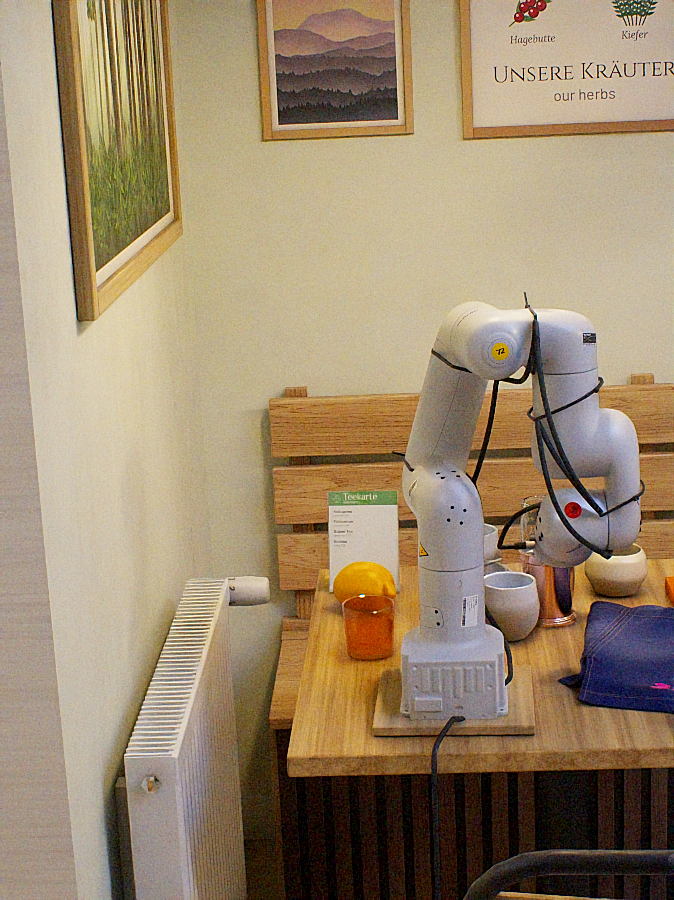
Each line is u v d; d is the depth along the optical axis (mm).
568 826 2293
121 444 2221
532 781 2820
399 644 2281
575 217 3017
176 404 2778
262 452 3142
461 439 2086
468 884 2871
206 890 2208
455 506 1963
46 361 1769
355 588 2381
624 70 2945
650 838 2840
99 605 2020
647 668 2115
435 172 3004
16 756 1785
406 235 3034
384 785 2843
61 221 1875
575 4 2920
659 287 3043
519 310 1958
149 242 2440
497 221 3023
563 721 2004
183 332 2902
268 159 3008
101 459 2070
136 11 2407
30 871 1819
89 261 1926
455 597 1992
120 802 2073
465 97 2960
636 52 2937
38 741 1780
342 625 2365
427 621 2016
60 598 1795
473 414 2086
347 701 2095
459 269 3046
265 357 3097
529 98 2962
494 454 3129
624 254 3030
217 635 2422
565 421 1963
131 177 2308
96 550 2014
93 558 1993
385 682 2114
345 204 3023
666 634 2249
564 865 1476
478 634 2017
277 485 3108
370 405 3065
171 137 2707
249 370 3104
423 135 2989
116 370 2203
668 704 2023
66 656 1815
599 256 3032
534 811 2834
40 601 1741
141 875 2002
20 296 1663
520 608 2245
